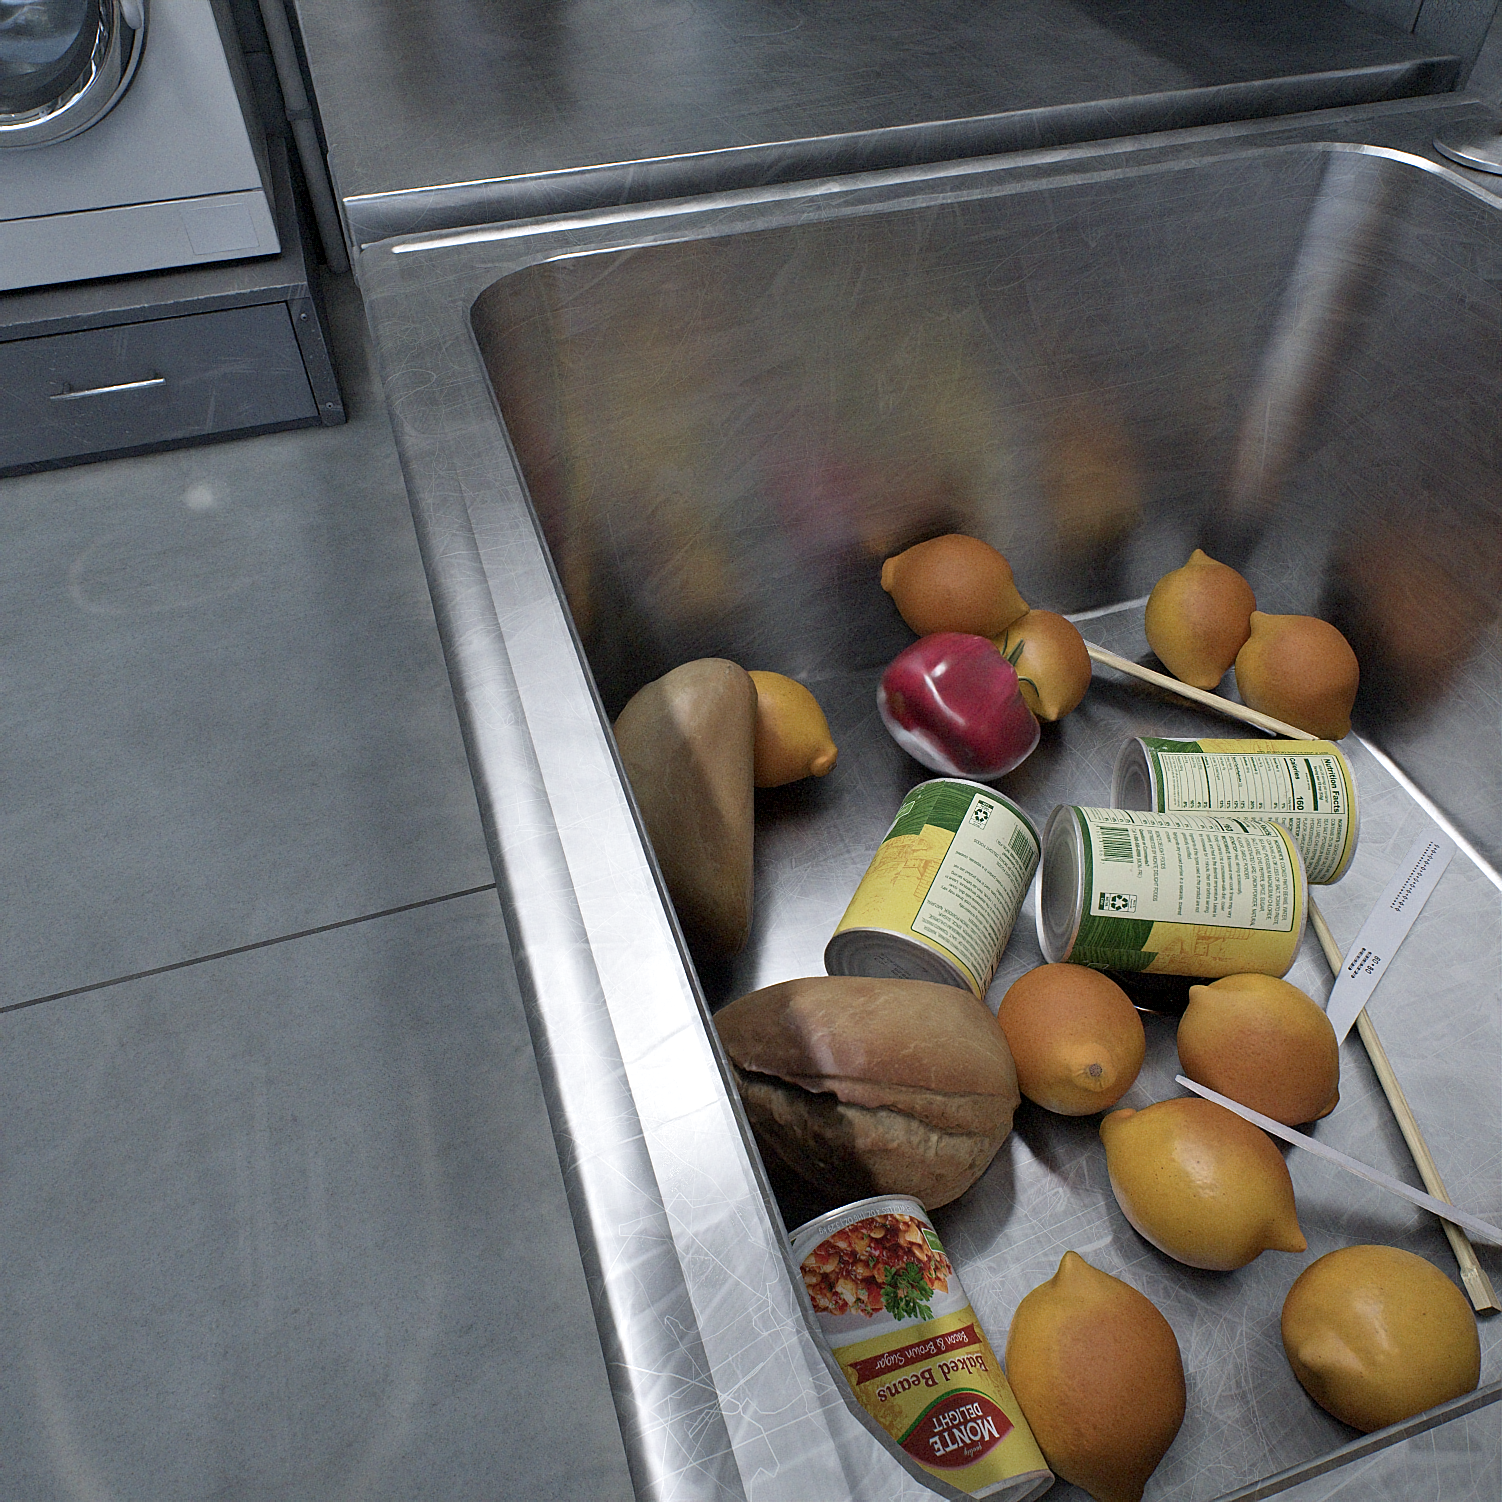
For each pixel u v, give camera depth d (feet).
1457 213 1.945
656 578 2.203
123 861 4.727
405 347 1.555
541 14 2.419
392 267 1.719
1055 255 2.018
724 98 2.089
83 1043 4.178
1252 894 1.749
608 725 1.103
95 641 5.622
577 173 1.882
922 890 1.803
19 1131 3.956
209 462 6.641
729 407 2.016
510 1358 3.474
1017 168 1.963
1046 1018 1.706
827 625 2.413
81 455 6.590
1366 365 2.183
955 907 1.791
